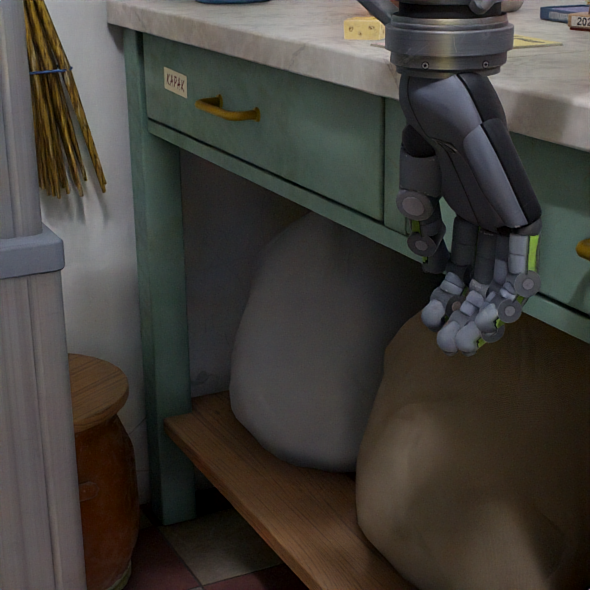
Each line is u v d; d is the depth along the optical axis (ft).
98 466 5.189
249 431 5.921
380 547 4.693
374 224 3.826
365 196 3.838
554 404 4.253
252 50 4.236
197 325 6.462
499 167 1.975
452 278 2.272
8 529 2.023
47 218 5.929
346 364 5.367
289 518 5.170
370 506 4.723
